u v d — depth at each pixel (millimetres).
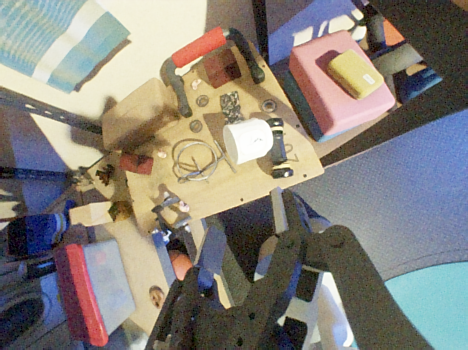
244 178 319
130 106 347
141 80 406
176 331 60
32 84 271
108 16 189
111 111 372
